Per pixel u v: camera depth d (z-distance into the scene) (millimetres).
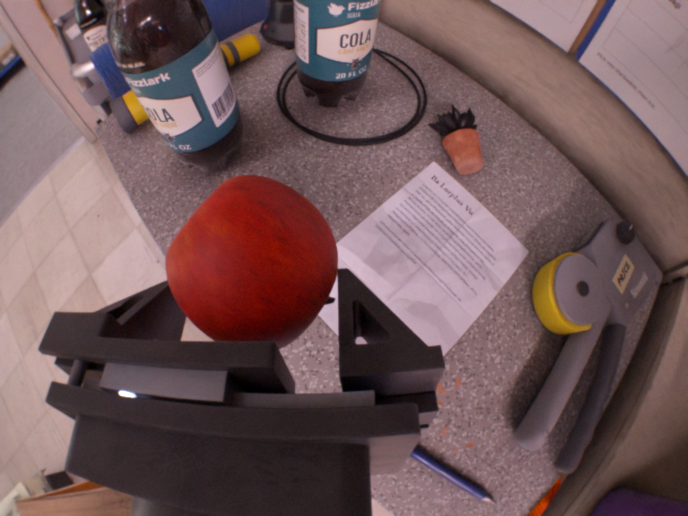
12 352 1023
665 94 164
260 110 327
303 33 241
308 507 53
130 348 77
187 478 56
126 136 318
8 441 863
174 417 63
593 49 199
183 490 54
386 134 313
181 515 52
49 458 878
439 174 303
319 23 223
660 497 120
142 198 290
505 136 325
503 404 234
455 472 215
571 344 228
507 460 217
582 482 194
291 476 57
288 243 103
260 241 99
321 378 241
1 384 959
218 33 429
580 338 223
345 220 285
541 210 295
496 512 200
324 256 115
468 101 341
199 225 99
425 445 224
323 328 254
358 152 310
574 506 176
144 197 290
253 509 52
